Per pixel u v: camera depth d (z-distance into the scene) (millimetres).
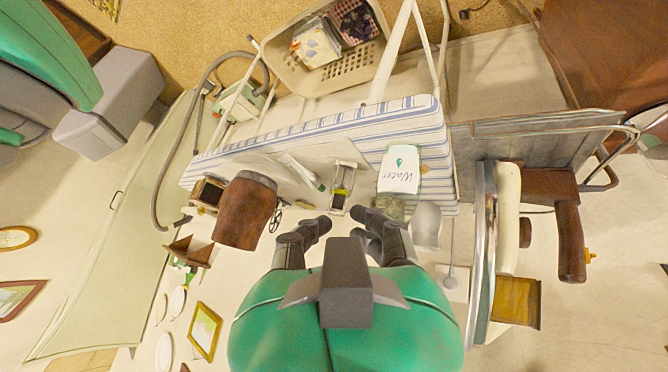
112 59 1141
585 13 355
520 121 200
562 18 425
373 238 178
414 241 397
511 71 623
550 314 336
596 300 306
